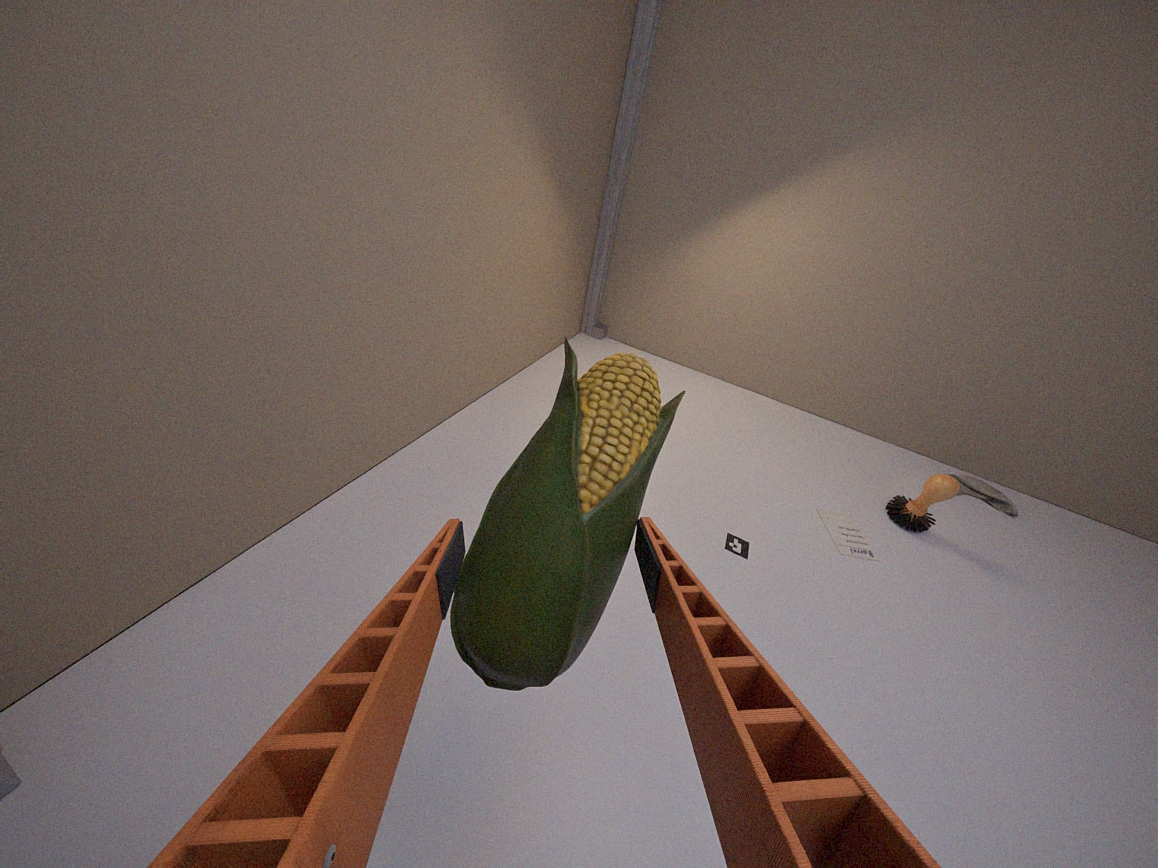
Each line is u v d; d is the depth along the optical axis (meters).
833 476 0.814
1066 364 0.748
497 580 0.122
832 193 0.775
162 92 0.265
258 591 0.435
